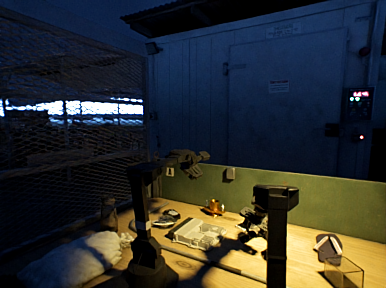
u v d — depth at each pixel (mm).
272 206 519
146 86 1539
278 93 2340
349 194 1088
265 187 527
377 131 4188
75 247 848
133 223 1239
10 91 891
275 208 517
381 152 3698
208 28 2715
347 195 1092
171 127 3123
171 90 3063
